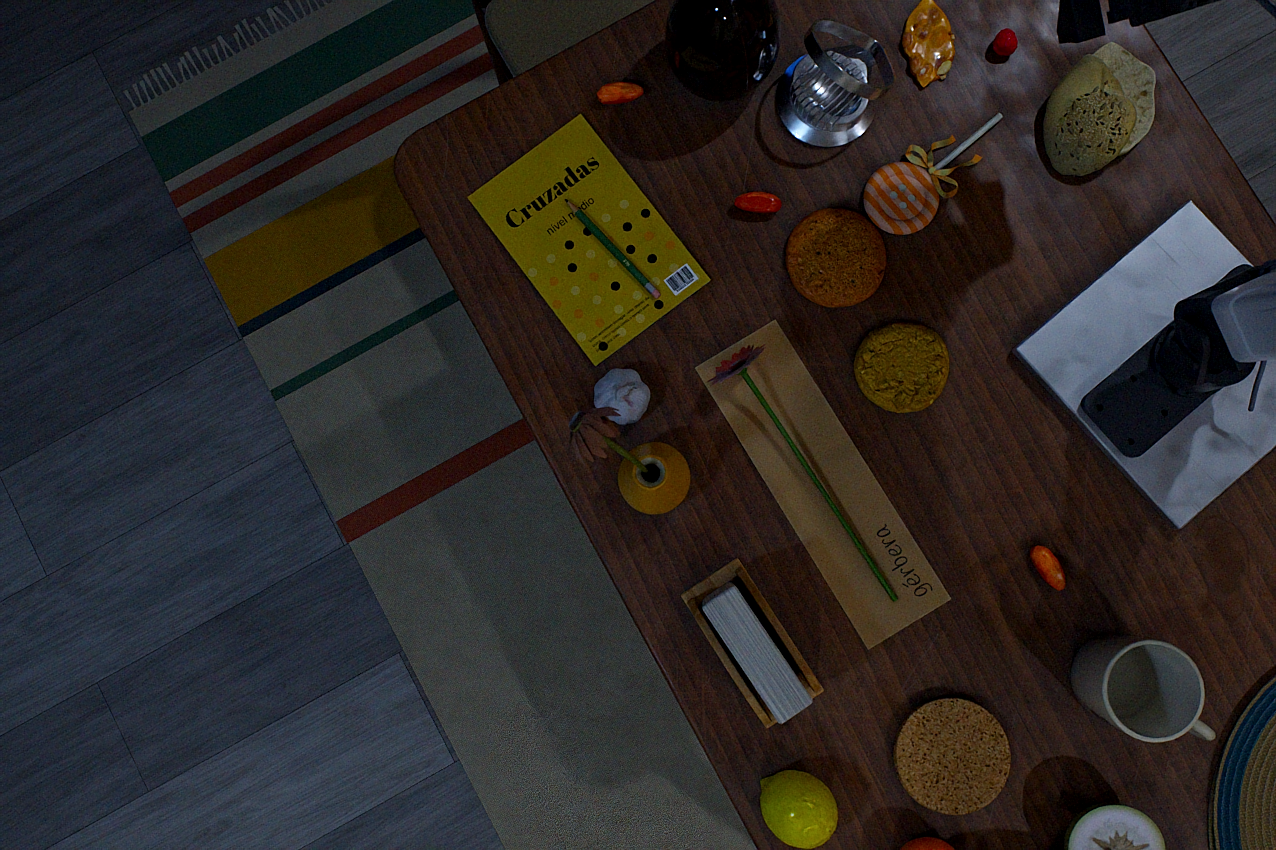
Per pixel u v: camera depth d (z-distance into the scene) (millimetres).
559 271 1070
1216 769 995
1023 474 1034
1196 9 1853
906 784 994
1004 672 1014
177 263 1874
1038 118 1074
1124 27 1082
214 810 1763
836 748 1012
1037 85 1078
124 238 1883
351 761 1763
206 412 1841
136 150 1901
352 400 1829
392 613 1784
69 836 1767
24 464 1843
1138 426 1008
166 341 1858
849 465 1041
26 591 1817
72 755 1782
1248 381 1019
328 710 1774
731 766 1014
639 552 1040
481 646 1772
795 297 1063
